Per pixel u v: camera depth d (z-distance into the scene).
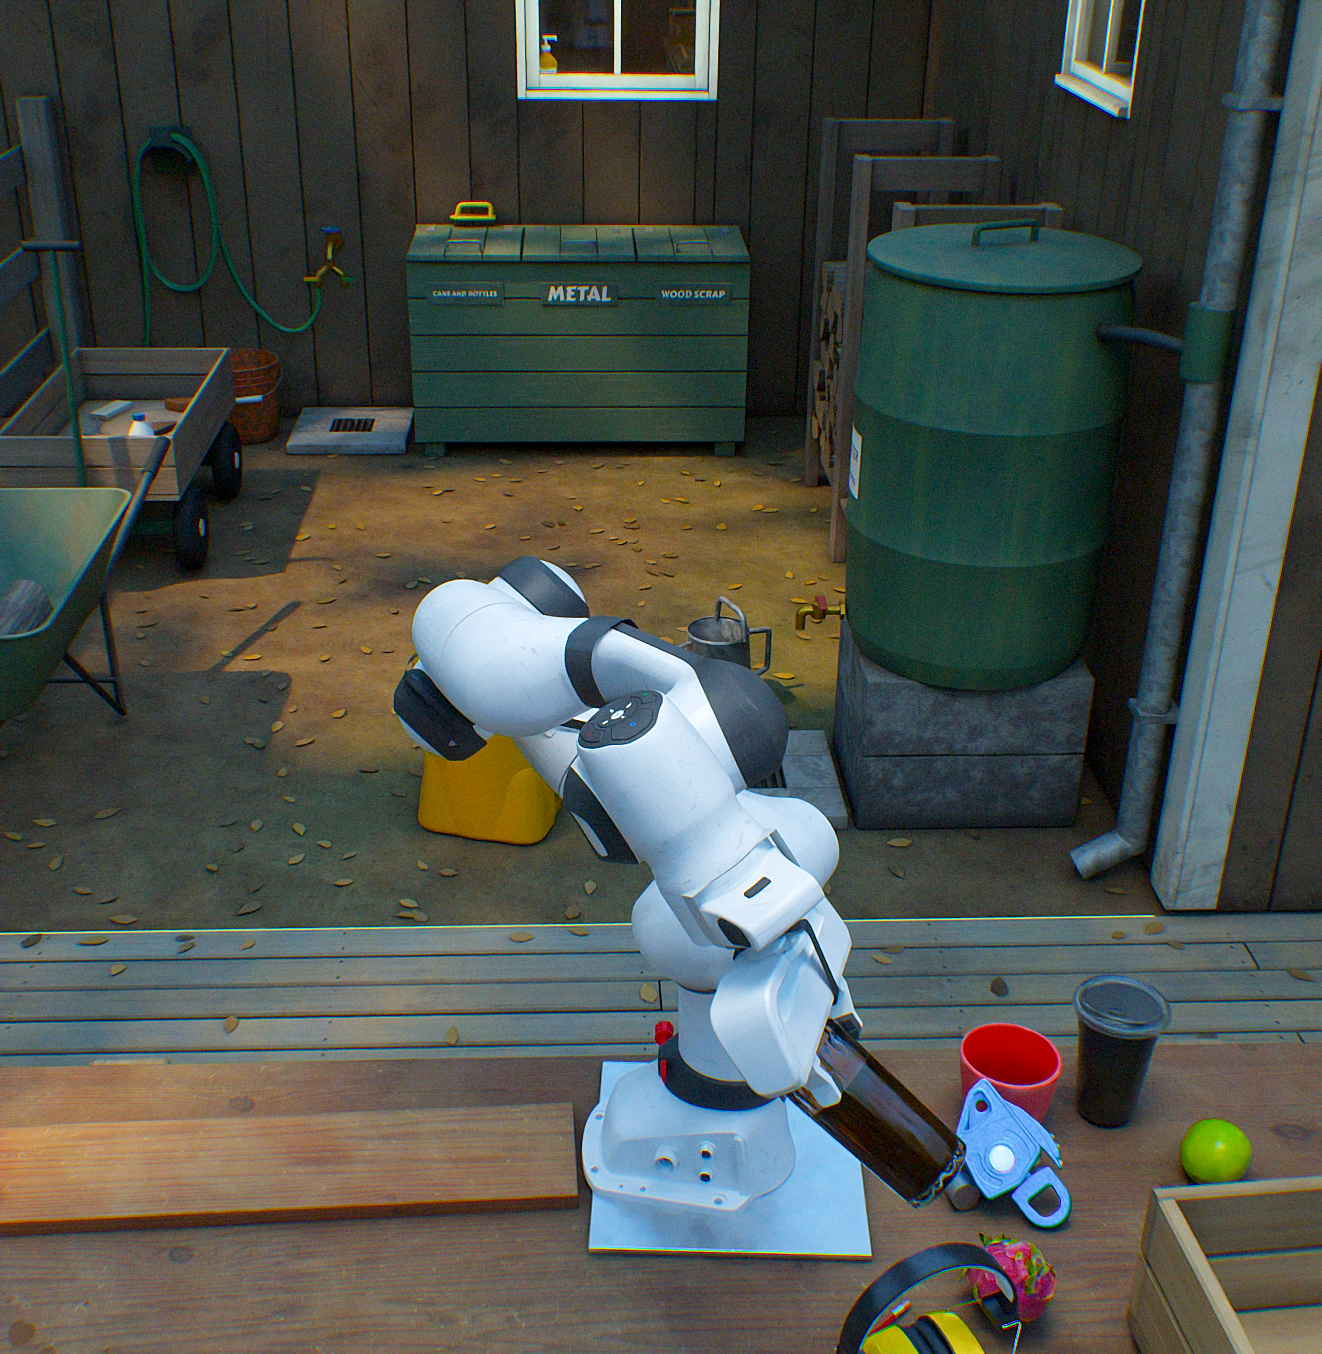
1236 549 3.167
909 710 3.699
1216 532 3.228
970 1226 1.710
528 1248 1.676
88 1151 1.762
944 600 3.525
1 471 4.800
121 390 5.613
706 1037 1.661
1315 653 3.293
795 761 4.027
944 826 3.837
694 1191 1.723
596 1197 1.727
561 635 1.435
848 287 4.862
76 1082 1.886
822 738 4.129
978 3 5.163
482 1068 1.916
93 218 6.040
